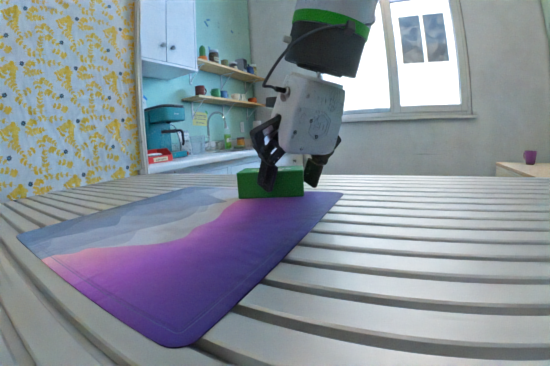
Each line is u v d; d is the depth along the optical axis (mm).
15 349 95
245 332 113
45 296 151
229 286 154
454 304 113
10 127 483
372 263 170
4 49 442
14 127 492
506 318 90
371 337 105
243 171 399
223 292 147
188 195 444
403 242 196
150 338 106
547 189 289
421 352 94
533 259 135
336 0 258
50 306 140
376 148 2452
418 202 310
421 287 132
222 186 520
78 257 194
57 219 341
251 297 143
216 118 2435
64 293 139
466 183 383
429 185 394
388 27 2184
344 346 98
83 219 315
